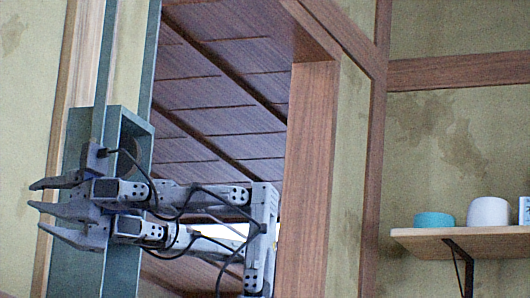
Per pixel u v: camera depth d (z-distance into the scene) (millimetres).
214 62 5544
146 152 2643
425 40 4162
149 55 2720
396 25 4210
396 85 4139
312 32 3687
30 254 2501
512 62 4026
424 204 4018
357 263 3919
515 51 4032
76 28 2626
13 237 2457
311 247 3698
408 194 4044
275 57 5492
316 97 3817
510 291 3855
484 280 3891
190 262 8715
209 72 5698
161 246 2230
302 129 3805
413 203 4031
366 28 4065
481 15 4118
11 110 2469
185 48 5481
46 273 2502
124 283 2582
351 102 3933
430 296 3935
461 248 3813
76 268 2489
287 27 3645
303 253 3702
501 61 4039
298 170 3775
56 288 2492
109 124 2548
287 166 3790
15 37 2489
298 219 3734
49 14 2590
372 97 4060
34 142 2528
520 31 4059
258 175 6935
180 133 6437
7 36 2468
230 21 5202
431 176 4034
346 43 3877
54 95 2593
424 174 4044
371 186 4008
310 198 3739
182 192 1987
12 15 2484
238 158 6710
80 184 2033
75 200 2027
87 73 2654
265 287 1937
